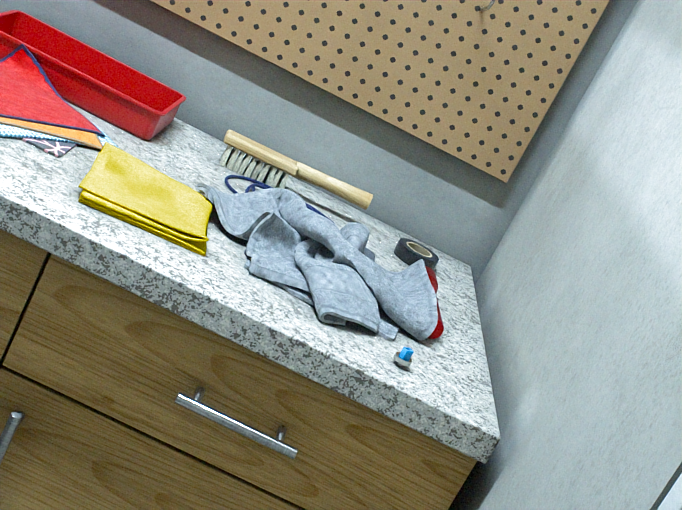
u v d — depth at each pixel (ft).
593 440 3.400
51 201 3.990
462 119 5.556
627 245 3.929
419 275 4.903
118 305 4.026
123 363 4.089
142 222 4.153
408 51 5.474
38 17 5.584
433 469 4.152
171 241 4.176
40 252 3.982
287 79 5.614
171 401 4.123
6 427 4.028
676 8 4.734
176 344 4.058
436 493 4.179
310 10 5.440
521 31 5.422
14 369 4.116
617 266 3.926
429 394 4.060
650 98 4.485
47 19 5.585
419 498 4.189
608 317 3.773
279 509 4.229
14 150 4.254
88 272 3.995
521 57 5.457
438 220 5.785
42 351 4.091
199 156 5.295
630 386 3.326
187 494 4.229
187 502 4.239
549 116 5.605
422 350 4.420
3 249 3.986
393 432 4.117
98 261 3.898
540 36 5.424
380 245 5.402
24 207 3.856
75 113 4.838
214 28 5.486
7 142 4.293
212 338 4.045
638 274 3.696
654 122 4.291
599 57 5.512
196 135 5.580
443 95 5.527
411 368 4.199
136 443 4.179
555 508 3.433
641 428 3.117
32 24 5.475
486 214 5.764
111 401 4.135
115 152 4.445
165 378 4.098
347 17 5.441
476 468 4.375
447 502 4.188
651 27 4.967
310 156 5.720
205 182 4.994
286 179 5.360
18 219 3.868
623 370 3.434
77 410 4.151
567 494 3.395
